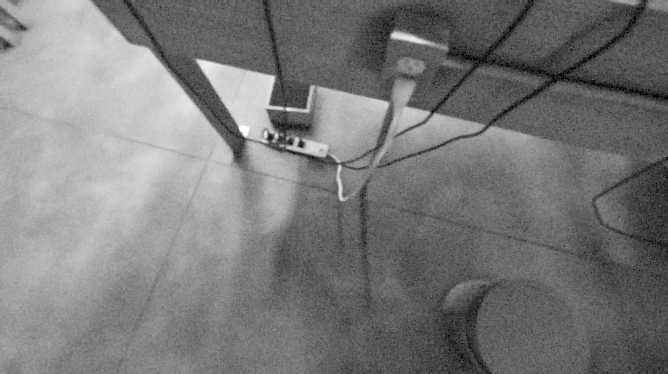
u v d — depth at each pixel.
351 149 1.174
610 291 1.007
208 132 1.195
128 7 0.449
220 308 0.983
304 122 1.172
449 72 0.439
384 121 0.584
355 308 0.985
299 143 1.115
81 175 1.132
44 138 1.182
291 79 0.563
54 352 0.940
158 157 1.158
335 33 0.426
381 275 1.020
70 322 0.968
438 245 1.054
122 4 0.487
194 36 0.516
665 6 0.291
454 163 1.157
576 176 1.142
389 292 1.002
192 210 1.090
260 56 0.521
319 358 0.937
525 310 0.736
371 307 0.987
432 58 0.358
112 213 1.085
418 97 0.436
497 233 1.069
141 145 1.175
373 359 0.937
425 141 1.187
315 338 0.956
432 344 0.952
